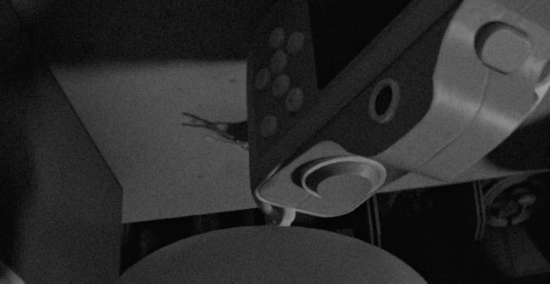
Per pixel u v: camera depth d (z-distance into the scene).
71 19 0.213
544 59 0.148
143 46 0.225
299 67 0.183
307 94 0.176
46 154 0.213
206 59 0.231
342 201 0.198
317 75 0.174
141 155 0.275
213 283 0.126
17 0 0.204
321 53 0.175
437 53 0.138
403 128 0.147
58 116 0.226
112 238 0.264
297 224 1.757
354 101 0.160
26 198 0.196
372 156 0.154
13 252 0.183
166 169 0.283
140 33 0.220
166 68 0.234
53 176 0.217
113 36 0.220
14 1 0.204
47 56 0.226
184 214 0.313
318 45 0.177
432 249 1.776
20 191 0.192
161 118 0.256
